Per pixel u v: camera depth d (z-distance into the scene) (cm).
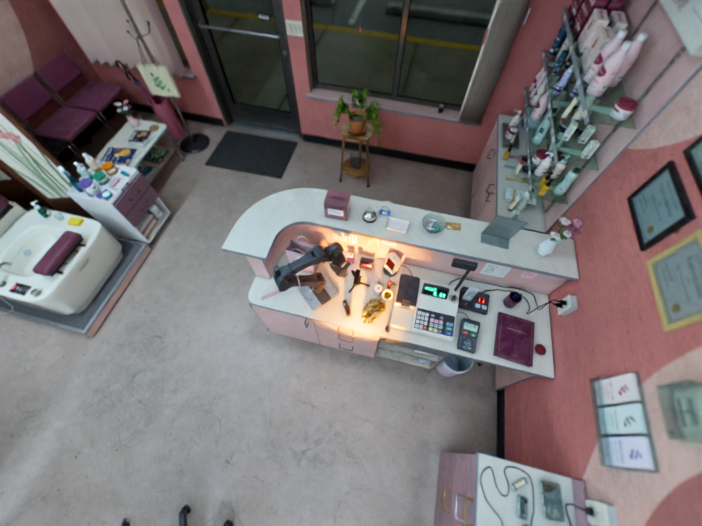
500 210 225.4
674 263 114.8
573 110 214.1
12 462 211.5
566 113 185.0
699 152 114.5
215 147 369.5
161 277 282.9
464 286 192.5
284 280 157.8
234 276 284.4
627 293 134.8
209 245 300.8
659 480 104.1
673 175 122.2
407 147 350.4
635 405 116.6
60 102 325.6
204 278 283.0
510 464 142.9
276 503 202.5
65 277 228.8
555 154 175.7
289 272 158.2
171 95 312.2
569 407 155.8
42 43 310.6
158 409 229.0
